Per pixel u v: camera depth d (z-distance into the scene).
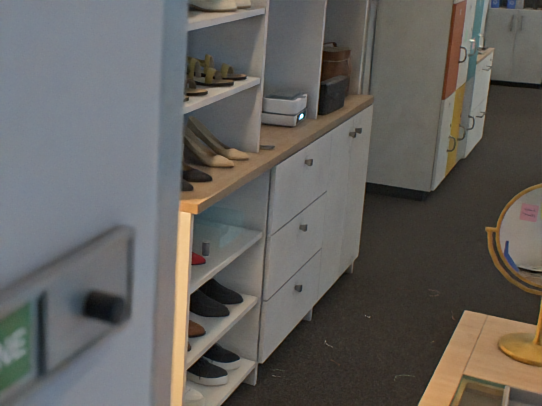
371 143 5.662
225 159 2.962
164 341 0.548
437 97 5.385
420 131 5.483
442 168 5.677
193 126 3.107
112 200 0.465
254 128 3.123
